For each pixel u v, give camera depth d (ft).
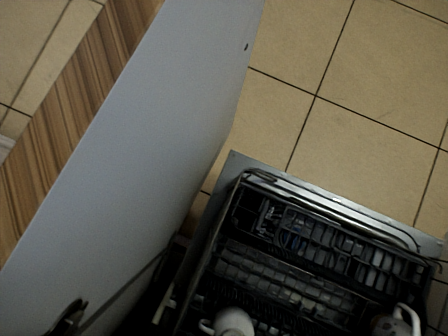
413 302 2.059
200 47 0.531
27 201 0.287
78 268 0.492
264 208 1.601
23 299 0.354
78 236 0.422
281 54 3.277
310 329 1.860
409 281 2.046
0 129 3.038
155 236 1.245
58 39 3.197
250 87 3.210
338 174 3.116
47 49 3.176
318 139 3.160
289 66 3.261
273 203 2.056
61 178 0.300
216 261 2.117
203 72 0.641
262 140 3.134
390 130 3.207
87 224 0.432
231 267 2.115
